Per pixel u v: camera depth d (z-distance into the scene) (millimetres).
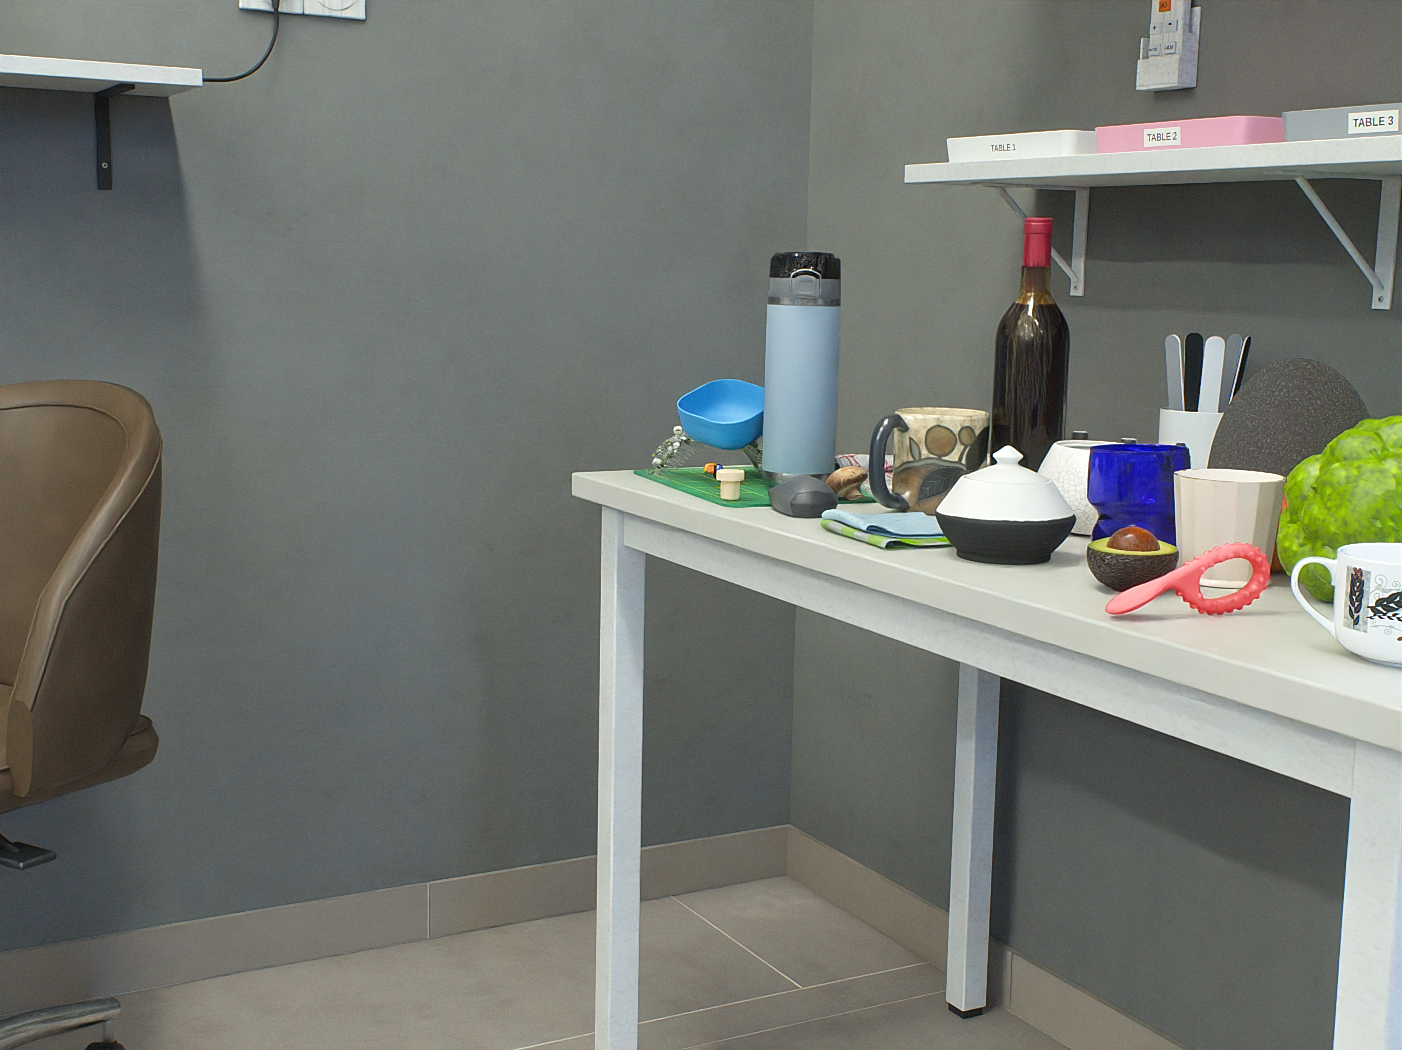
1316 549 1348
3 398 2083
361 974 2508
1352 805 1121
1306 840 1961
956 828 2384
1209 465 1623
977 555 1520
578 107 2576
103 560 1780
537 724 2686
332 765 2538
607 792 2097
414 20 2442
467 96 2493
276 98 2367
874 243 2628
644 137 2633
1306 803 1958
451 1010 2396
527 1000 2432
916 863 2620
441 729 2611
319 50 2386
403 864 2613
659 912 2763
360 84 2419
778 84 2728
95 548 1771
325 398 2457
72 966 2392
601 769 2109
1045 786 2349
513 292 2568
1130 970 2224
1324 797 1935
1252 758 1206
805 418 1902
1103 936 2265
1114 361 2187
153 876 2437
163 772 2423
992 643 1449
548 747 2700
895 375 2599
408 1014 2381
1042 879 2365
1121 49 2149
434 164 2484
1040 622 1340
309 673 2502
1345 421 1575
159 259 2325
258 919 2508
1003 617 1379
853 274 2681
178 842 2447
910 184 2541
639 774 2101
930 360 2521
